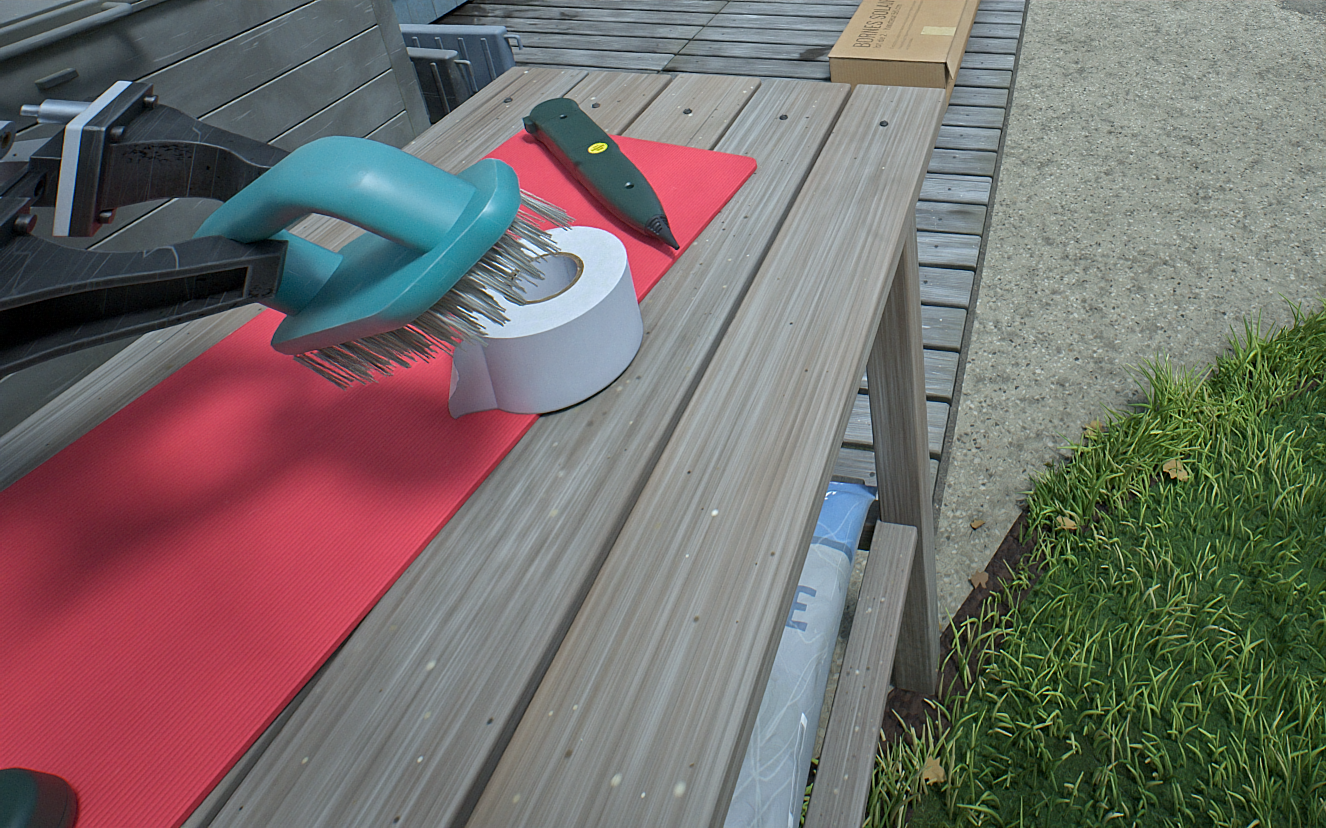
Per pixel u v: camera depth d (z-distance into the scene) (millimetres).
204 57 1464
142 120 333
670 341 462
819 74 2295
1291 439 1217
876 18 2272
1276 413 1247
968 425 1251
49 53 1253
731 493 377
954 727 908
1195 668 938
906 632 892
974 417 1264
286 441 406
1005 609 1010
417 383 435
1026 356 1370
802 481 382
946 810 846
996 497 1143
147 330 270
